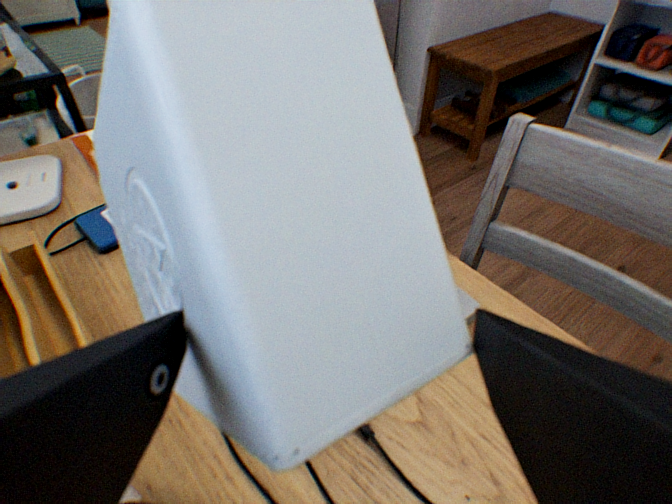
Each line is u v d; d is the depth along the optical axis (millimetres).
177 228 80
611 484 57
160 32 69
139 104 78
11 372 372
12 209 558
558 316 1419
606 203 594
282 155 78
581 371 63
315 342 77
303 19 84
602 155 574
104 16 3935
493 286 495
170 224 84
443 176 2036
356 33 91
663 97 2119
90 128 1588
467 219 1795
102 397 69
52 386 59
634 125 2199
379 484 336
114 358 71
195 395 112
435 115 2202
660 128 2222
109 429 71
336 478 339
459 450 357
